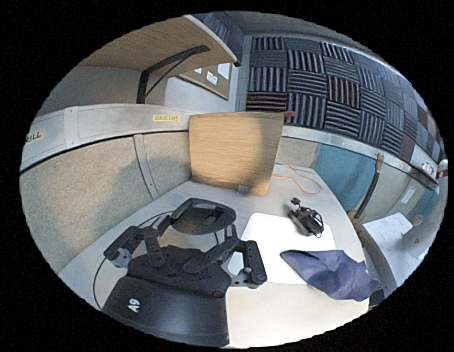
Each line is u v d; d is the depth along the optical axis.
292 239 0.218
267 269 0.149
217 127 0.327
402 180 0.431
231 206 0.341
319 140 0.691
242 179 0.398
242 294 0.100
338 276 0.088
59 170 0.064
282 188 0.467
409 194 0.391
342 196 0.829
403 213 0.481
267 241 0.217
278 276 0.132
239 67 0.556
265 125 0.282
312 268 0.128
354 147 0.594
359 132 0.520
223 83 0.503
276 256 0.177
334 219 0.275
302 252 0.177
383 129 0.382
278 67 0.452
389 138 0.396
